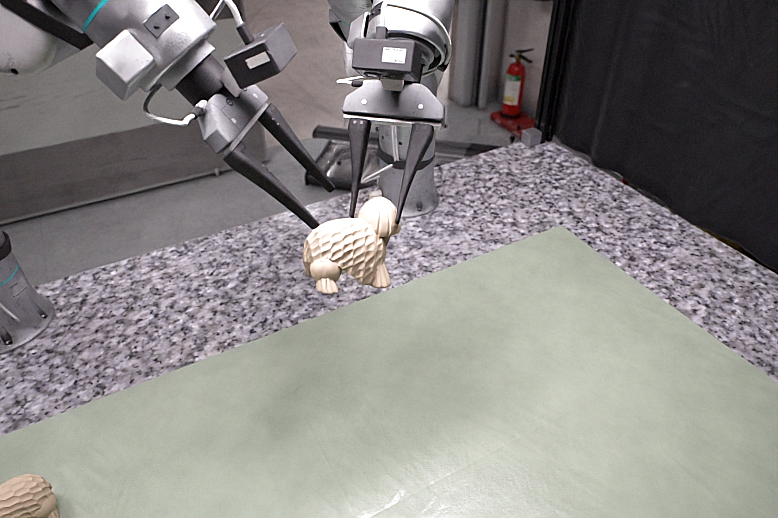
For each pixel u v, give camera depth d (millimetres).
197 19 565
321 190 2922
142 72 543
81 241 2617
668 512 812
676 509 815
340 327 1090
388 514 812
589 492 834
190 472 866
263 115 665
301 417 937
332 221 680
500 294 1155
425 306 1131
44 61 576
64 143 2633
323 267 656
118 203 2850
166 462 879
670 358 1023
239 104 616
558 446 891
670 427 916
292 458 880
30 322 1075
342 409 947
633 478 850
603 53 1421
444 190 1453
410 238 1302
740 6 1109
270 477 857
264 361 1028
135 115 2706
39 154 2612
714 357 1024
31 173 2640
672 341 1054
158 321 1110
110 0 529
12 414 952
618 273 1200
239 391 978
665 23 1260
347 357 1033
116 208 2817
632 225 1329
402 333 1076
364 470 863
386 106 698
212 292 1171
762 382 982
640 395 963
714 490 836
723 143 1209
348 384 986
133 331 1091
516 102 3359
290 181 2992
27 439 915
